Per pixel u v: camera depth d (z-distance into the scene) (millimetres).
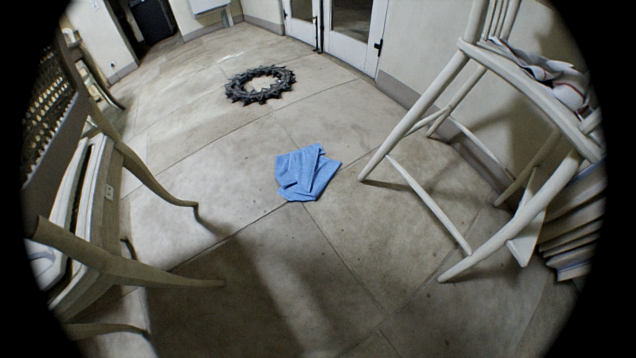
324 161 774
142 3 1851
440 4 482
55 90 129
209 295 506
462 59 254
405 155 787
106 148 278
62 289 113
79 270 135
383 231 614
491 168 650
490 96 524
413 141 831
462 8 424
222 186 734
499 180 630
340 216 653
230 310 484
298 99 1022
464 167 741
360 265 558
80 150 242
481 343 352
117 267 194
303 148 822
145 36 2328
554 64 152
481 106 580
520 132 468
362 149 810
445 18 505
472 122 652
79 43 585
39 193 88
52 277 103
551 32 214
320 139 849
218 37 1946
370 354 402
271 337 442
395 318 456
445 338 393
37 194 85
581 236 259
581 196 270
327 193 703
